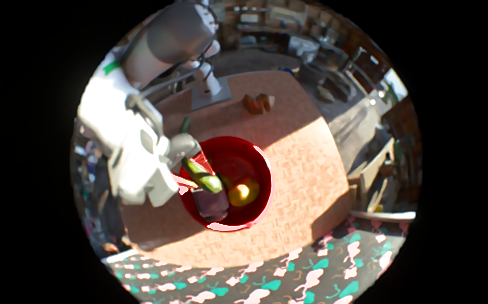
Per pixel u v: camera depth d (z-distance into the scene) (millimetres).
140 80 64
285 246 448
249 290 218
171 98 677
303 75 1478
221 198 360
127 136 53
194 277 302
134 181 52
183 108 641
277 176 534
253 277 305
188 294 155
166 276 242
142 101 64
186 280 261
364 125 1439
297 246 443
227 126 597
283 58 1869
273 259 419
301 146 568
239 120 605
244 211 483
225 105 632
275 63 1769
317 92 1564
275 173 537
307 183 523
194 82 1263
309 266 265
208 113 621
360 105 1596
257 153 418
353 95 1424
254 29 1147
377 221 204
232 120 605
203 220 374
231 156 554
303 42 1403
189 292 172
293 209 495
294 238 457
